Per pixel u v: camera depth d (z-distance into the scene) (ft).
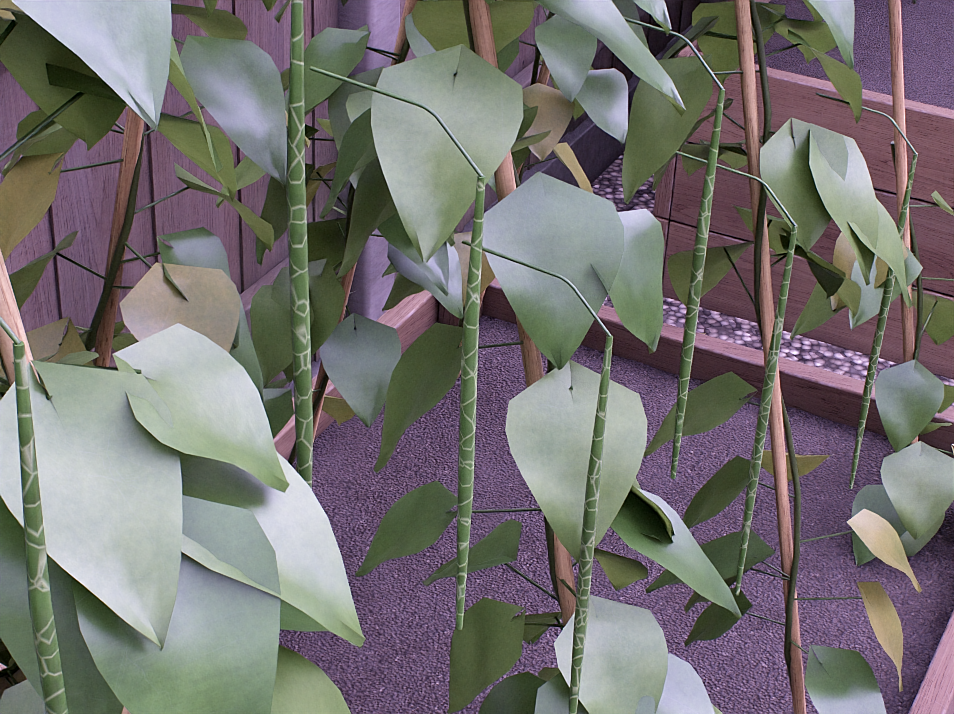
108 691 2.535
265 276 9.159
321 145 9.350
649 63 3.751
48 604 2.222
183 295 4.360
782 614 6.861
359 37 5.549
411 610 6.786
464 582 3.445
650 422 7.906
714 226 11.381
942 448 7.793
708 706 4.478
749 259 11.378
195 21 4.489
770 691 6.506
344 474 7.488
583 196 3.766
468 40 4.083
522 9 3.961
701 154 5.562
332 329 6.019
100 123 2.723
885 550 5.797
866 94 10.543
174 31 7.840
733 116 10.955
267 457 2.665
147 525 2.459
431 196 3.486
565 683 4.181
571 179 12.711
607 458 3.820
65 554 2.397
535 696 4.541
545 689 4.166
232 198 2.853
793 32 5.287
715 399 5.731
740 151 5.451
